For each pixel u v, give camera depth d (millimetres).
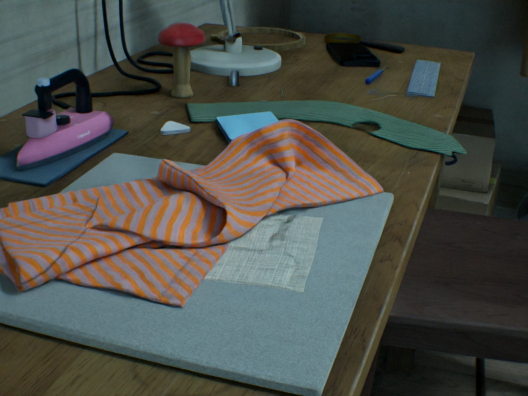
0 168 827
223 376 502
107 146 906
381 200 755
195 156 887
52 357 519
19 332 545
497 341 1135
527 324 1111
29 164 823
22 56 1070
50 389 486
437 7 2152
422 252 1322
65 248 593
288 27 2323
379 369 1737
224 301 574
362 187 768
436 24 2173
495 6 2090
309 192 757
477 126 1977
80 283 586
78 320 543
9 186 793
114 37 1319
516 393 1650
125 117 1017
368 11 2230
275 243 663
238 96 1119
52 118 843
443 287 1211
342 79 1227
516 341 1126
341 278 610
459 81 1248
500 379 1700
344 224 702
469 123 1999
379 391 1662
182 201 662
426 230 1403
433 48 1480
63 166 836
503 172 2281
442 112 1079
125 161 835
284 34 1536
